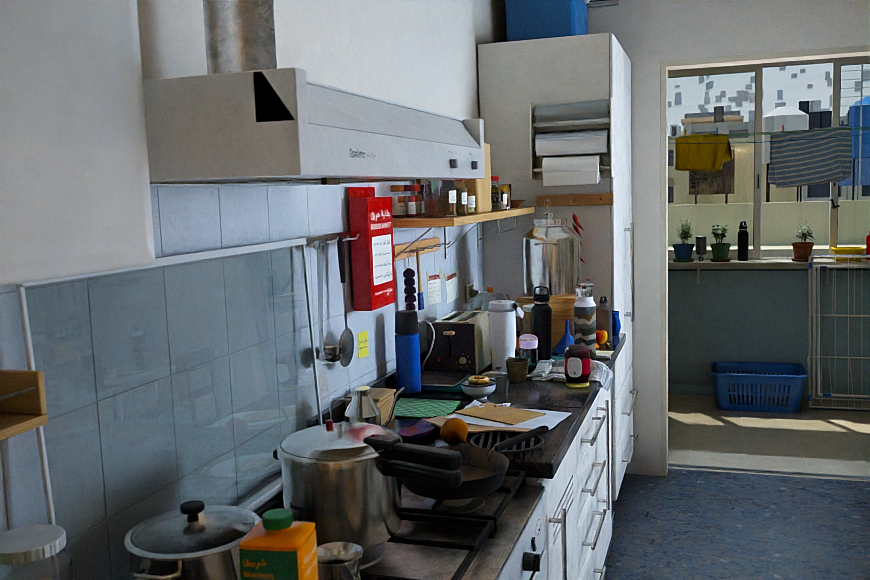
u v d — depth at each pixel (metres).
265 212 1.911
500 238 3.713
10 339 1.215
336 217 2.275
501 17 4.090
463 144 1.723
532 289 3.325
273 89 1.031
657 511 3.954
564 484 2.201
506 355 2.814
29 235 0.791
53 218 0.820
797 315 5.839
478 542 1.543
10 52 0.769
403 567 1.527
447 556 1.567
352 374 2.382
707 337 6.044
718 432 5.169
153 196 1.526
